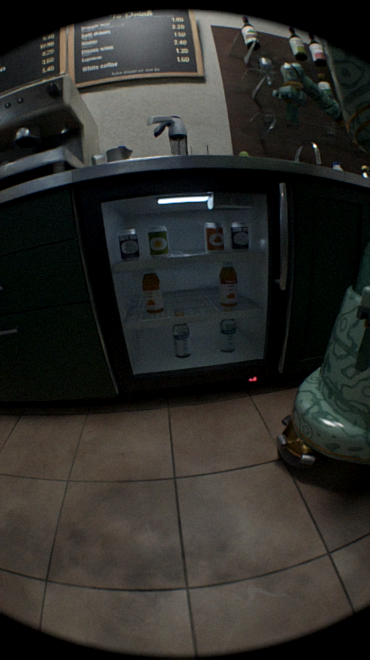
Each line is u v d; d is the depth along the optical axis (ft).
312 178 1.755
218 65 2.202
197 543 1.307
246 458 2.071
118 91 2.401
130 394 2.900
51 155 1.571
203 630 0.619
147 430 2.574
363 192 1.797
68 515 1.529
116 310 2.285
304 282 2.250
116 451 2.287
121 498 1.740
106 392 2.660
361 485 1.462
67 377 2.522
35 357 2.370
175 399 3.075
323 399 1.615
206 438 2.391
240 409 2.764
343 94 0.653
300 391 1.787
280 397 2.867
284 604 0.711
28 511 1.501
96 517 1.539
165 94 2.513
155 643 0.527
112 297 2.209
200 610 0.773
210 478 1.905
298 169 1.627
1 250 1.812
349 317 1.351
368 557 0.830
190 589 0.941
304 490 1.601
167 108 2.661
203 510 1.594
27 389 2.561
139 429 2.596
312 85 1.302
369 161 3.042
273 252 2.146
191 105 2.653
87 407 3.011
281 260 2.003
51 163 1.636
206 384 2.926
